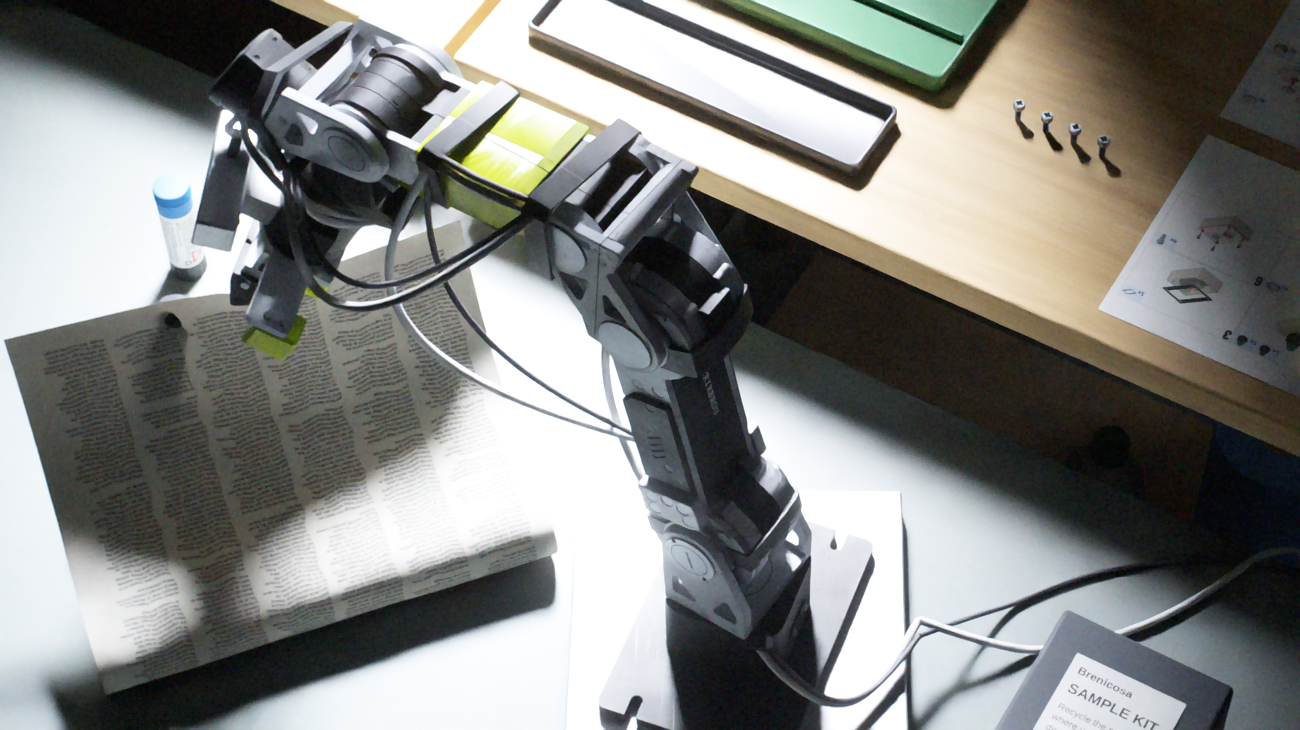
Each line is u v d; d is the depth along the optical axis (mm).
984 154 2123
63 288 2168
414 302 2015
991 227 2082
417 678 1980
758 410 2124
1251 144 2139
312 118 1748
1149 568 2055
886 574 2019
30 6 2335
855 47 2160
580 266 1695
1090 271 2062
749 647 1910
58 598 2008
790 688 1952
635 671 1956
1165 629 2026
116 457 1977
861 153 2115
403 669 1984
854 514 2048
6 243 2191
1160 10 2216
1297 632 2029
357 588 1977
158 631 1947
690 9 2198
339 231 1851
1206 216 2095
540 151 1720
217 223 1825
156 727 1951
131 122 2267
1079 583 2046
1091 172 2117
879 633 1991
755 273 3183
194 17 3083
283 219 1860
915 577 2044
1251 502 2483
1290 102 2164
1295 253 2078
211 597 1960
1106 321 2035
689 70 2157
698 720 1935
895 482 2091
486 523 2005
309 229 1770
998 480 2095
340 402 2012
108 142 2254
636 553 2022
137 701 1962
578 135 1729
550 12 2186
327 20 2206
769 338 2164
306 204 1814
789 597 1929
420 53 1768
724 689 1950
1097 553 2061
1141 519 2080
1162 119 2150
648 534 2032
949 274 2056
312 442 2007
